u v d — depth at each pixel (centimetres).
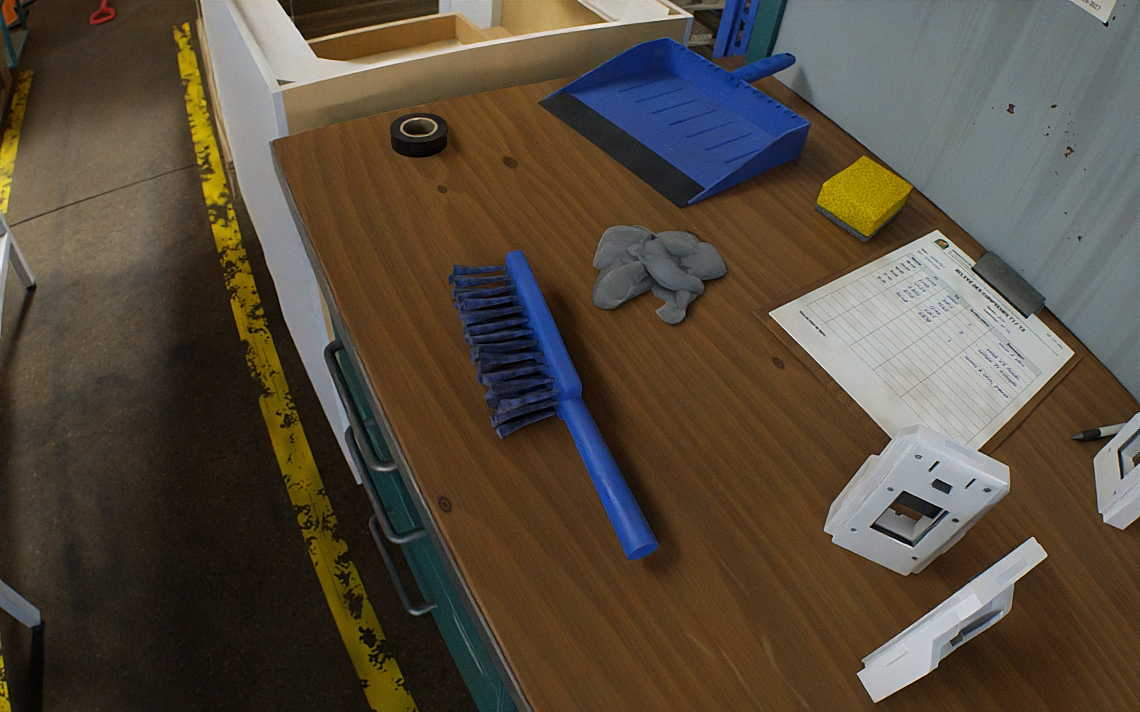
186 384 150.2
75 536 122.1
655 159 74.2
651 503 47.7
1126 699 39.1
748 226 69.3
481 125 76.3
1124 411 58.7
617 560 44.7
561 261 62.7
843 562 45.9
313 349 122.7
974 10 62.6
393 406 50.6
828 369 57.0
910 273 67.1
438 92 85.9
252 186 132.3
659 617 42.3
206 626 115.8
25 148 206.3
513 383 48.8
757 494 49.0
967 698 39.6
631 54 85.1
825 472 50.7
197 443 140.7
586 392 53.4
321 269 59.3
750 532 46.9
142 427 141.2
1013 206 67.3
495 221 65.4
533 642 40.5
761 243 67.7
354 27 176.4
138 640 111.4
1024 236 67.2
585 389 53.6
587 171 72.3
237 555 125.9
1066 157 59.5
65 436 136.5
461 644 82.5
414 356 53.9
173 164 203.9
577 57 93.7
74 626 110.3
